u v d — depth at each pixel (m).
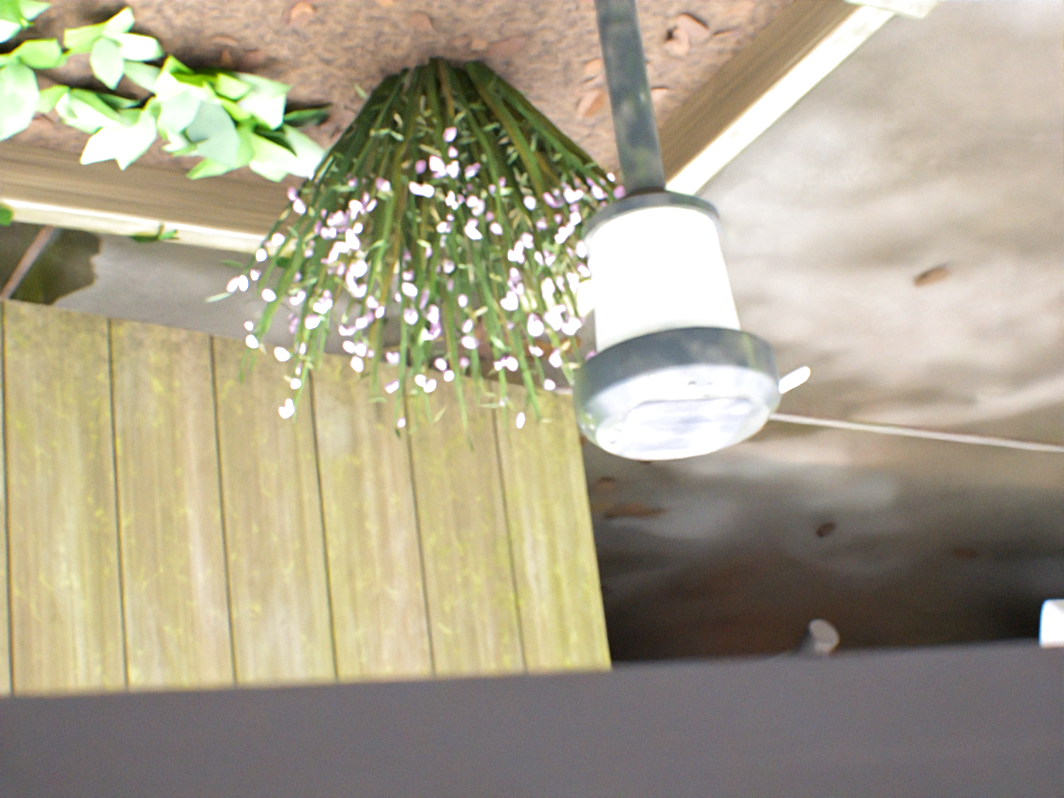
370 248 1.011
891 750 0.051
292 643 2.358
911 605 3.900
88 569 2.255
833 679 0.056
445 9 1.088
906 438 3.172
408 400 2.582
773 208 2.490
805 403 3.010
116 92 1.119
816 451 3.174
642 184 0.970
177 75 1.085
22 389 2.298
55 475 2.278
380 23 1.093
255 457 2.429
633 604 3.700
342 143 1.105
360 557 2.453
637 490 3.227
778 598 3.767
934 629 4.051
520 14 1.100
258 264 2.465
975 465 3.306
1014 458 3.300
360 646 2.404
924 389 3.017
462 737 0.053
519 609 2.549
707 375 0.900
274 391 2.480
